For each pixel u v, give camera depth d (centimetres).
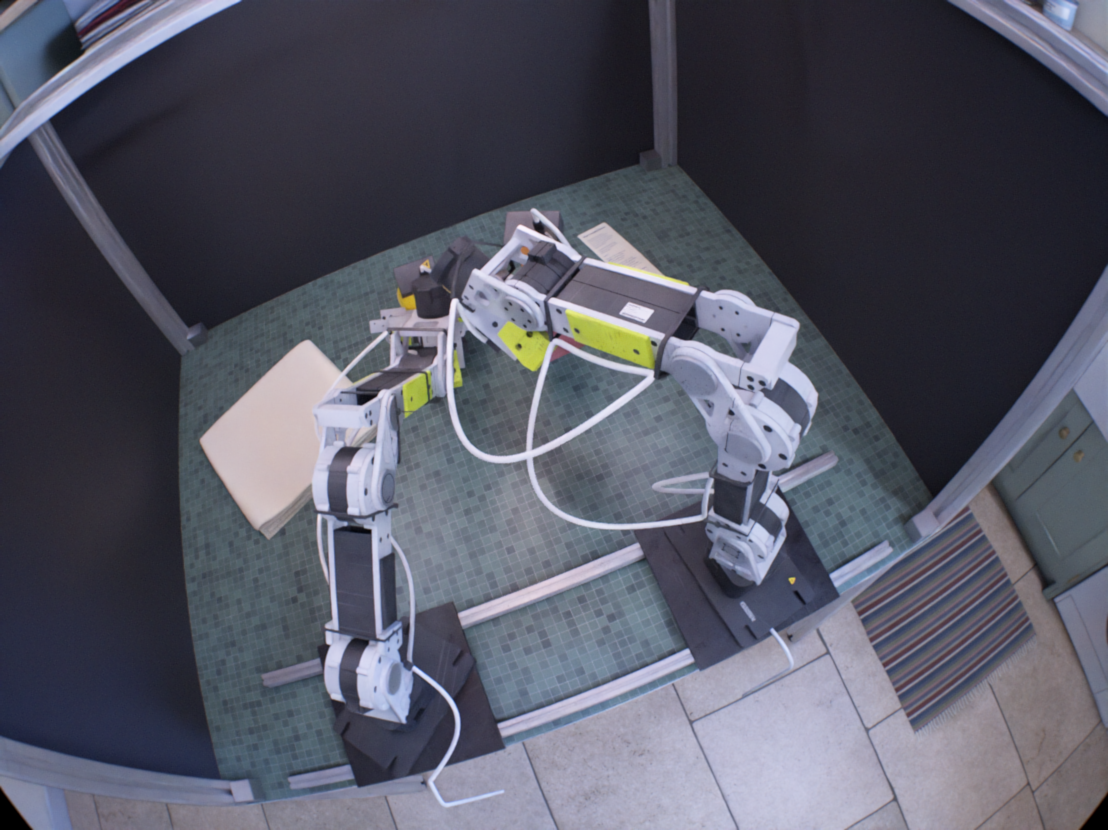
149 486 90.8
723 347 105.2
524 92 111.5
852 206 80.9
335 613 64.3
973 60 45.8
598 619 82.4
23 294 64.2
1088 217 39.7
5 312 58.7
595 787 142.4
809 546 81.3
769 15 76.8
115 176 86.5
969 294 63.2
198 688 79.1
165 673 72.2
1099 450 112.2
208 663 82.5
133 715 59.1
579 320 52.5
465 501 95.0
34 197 69.4
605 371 105.3
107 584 67.6
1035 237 48.6
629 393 49.7
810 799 130.4
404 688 67.3
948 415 75.2
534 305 55.6
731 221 121.6
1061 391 47.9
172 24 46.8
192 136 89.5
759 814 130.9
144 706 62.7
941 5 45.6
